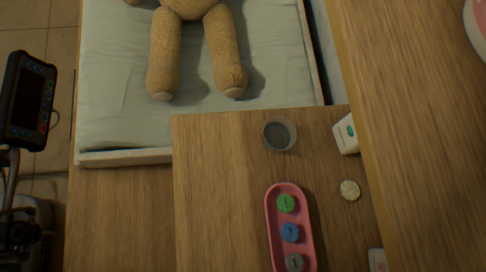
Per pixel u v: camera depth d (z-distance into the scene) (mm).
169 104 833
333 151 557
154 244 774
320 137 565
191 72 865
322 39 864
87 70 813
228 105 833
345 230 514
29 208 1106
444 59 265
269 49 850
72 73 1818
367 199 530
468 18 268
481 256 216
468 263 214
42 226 1419
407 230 220
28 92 1375
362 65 263
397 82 258
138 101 816
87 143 753
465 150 240
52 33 1904
